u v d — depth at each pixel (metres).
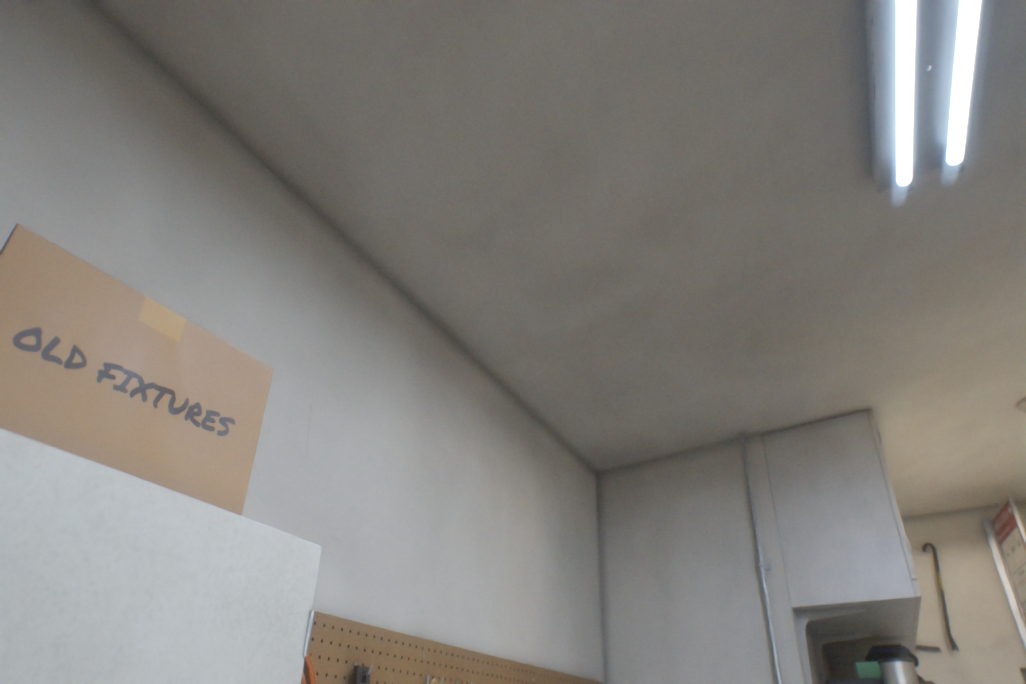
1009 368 1.860
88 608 0.498
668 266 1.517
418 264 1.544
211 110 1.180
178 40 1.062
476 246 1.480
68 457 0.507
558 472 2.321
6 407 0.550
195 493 0.680
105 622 0.507
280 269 1.268
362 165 1.282
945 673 2.752
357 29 1.035
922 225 1.371
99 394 0.618
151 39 1.063
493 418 1.954
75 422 0.594
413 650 1.365
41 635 0.467
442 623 1.509
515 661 1.738
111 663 0.505
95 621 0.500
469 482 1.751
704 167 1.255
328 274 1.397
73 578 0.493
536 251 1.488
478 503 1.771
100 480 0.525
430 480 1.586
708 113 1.148
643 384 2.013
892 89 1.045
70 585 0.490
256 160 1.269
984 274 1.504
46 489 0.489
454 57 1.072
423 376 1.654
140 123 1.047
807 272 1.517
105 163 0.977
